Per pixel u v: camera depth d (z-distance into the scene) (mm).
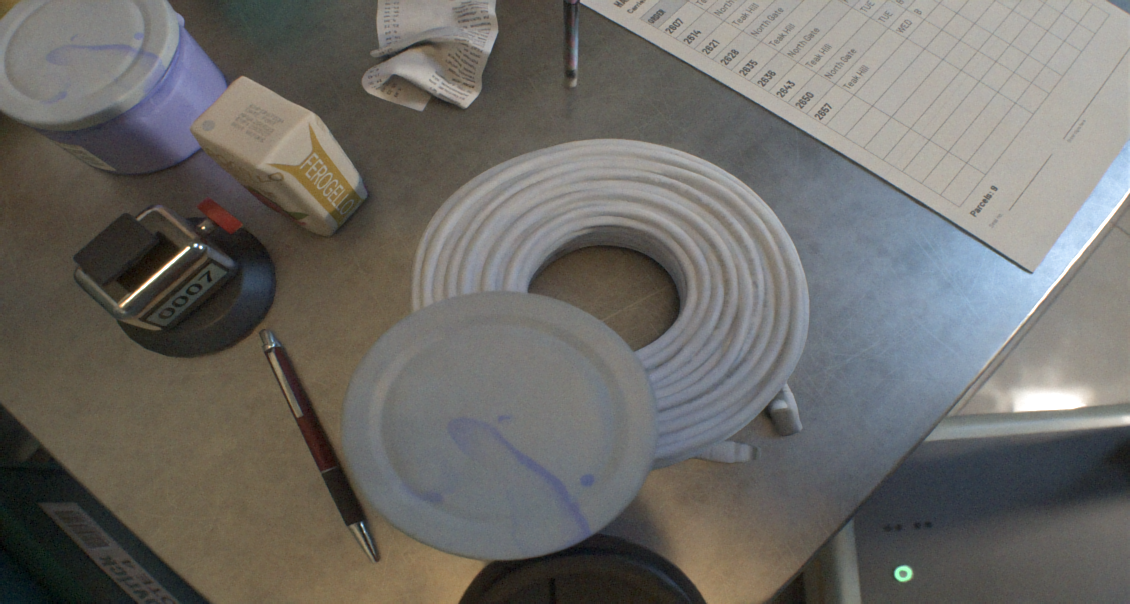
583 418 243
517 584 240
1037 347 1156
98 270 311
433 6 432
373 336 384
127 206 401
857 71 423
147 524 360
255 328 384
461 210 344
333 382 378
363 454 245
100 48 340
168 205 402
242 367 380
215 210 348
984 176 407
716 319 333
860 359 383
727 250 339
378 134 412
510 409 245
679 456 328
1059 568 825
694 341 329
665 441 318
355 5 434
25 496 716
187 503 363
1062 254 398
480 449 243
